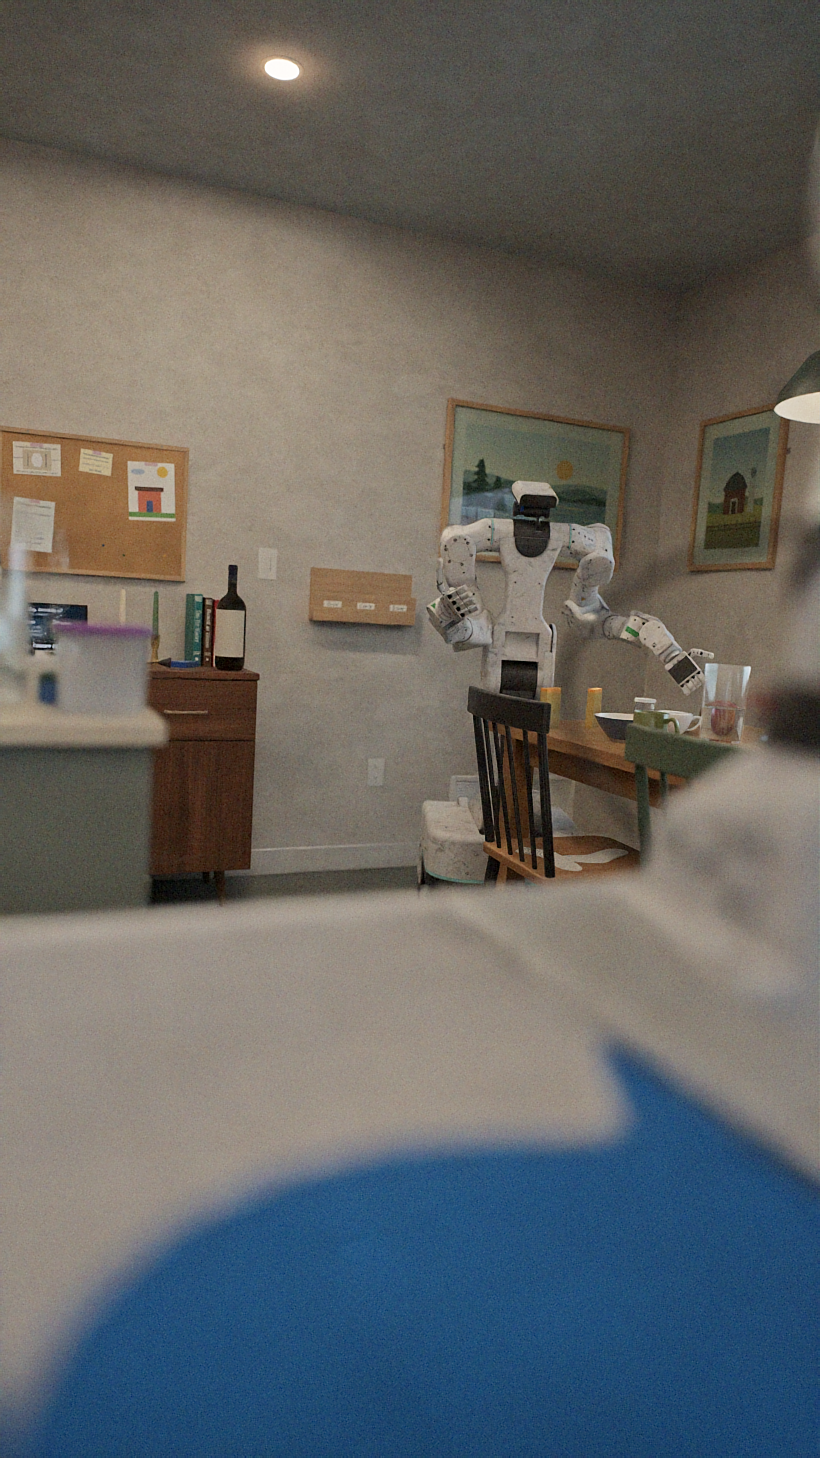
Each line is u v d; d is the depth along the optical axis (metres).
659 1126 0.313
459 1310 0.224
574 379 3.821
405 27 2.247
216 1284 0.227
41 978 0.405
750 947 0.435
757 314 3.538
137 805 0.888
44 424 3.068
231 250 3.222
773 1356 0.214
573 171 2.930
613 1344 0.215
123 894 0.895
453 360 3.602
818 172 2.826
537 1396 0.199
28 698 1.024
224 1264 0.235
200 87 2.565
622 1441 0.189
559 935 0.472
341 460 3.483
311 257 3.334
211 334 3.236
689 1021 0.376
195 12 2.231
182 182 3.129
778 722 0.434
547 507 2.778
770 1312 0.228
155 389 3.189
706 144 2.709
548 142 2.760
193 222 3.161
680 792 1.992
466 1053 0.359
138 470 3.191
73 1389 0.193
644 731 1.622
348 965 0.442
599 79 2.417
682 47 2.256
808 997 0.396
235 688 3.001
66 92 2.622
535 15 2.171
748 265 3.581
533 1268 0.240
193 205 3.153
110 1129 0.292
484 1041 0.370
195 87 2.566
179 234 3.149
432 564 3.686
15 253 2.963
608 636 2.954
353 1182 0.273
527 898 0.532
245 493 3.360
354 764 3.674
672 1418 0.195
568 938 0.468
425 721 3.769
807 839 0.397
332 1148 0.290
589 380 3.849
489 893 0.538
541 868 2.195
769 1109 0.308
